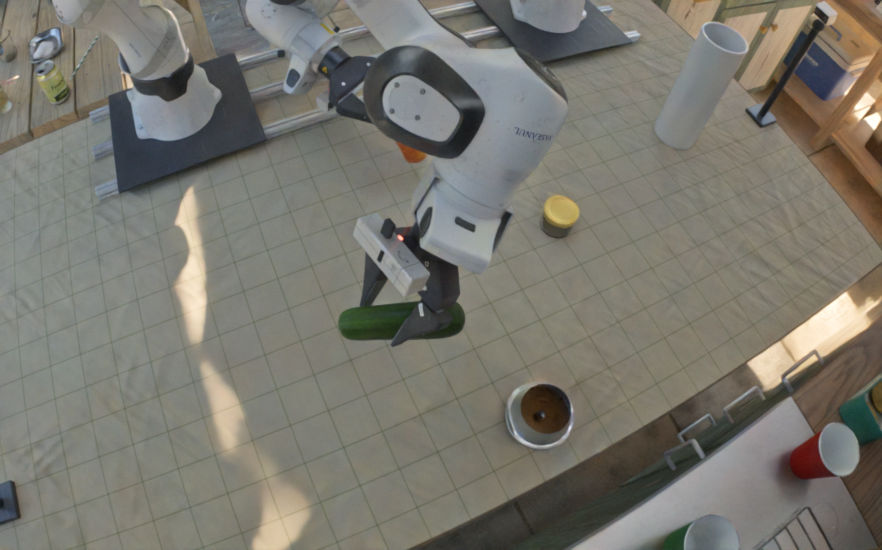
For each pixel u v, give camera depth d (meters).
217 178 0.954
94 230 0.886
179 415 0.737
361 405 0.764
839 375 0.803
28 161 0.962
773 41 2.078
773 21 1.939
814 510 0.687
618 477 1.575
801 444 0.717
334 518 0.683
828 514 0.683
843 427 0.666
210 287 0.844
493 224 0.515
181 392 0.754
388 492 0.705
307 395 0.767
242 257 0.874
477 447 0.743
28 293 0.815
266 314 0.826
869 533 0.663
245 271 0.862
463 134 0.462
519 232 0.927
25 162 0.960
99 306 0.813
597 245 0.923
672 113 1.001
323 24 0.858
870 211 2.209
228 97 1.025
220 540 0.655
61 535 0.629
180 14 2.629
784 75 1.018
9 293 0.811
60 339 0.779
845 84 2.310
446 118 0.454
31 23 1.449
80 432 0.708
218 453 0.714
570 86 1.128
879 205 2.235
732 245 0.942
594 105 1.103
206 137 0.969
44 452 0.686
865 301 1.945
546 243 0.919
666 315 0.862
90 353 0.772
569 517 1.324
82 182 0.939
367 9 0.535
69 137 0.997
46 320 0.793
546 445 0.733
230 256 0.874
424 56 0.444
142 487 0.679
